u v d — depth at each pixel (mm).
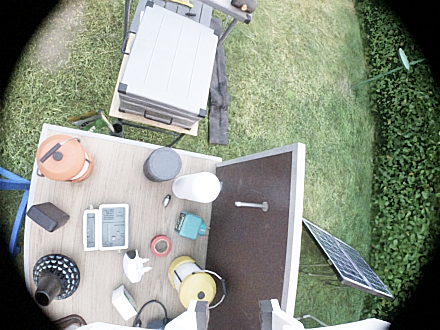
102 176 488
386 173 2103
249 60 1671
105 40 1183
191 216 518
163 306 498
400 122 2026
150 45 661
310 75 2025
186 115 736
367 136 2419
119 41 1221
